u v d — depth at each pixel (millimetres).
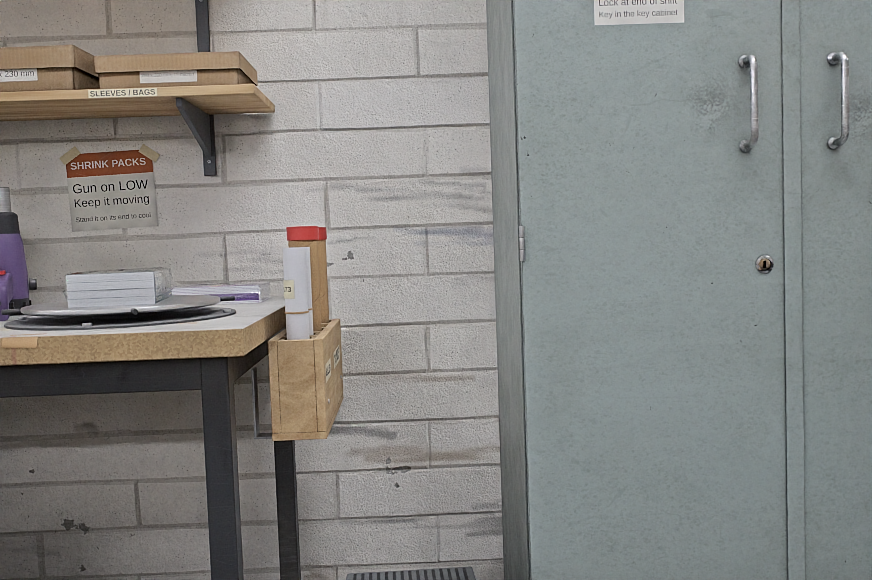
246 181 1934
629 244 1468
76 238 1933
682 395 1485
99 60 1674
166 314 1438
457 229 1949
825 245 1476
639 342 1478
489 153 1941
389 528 1987
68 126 1916
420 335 1962
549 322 1472
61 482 1964
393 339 1961
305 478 1975
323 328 1579
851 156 1468
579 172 1458
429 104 1931
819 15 1452
